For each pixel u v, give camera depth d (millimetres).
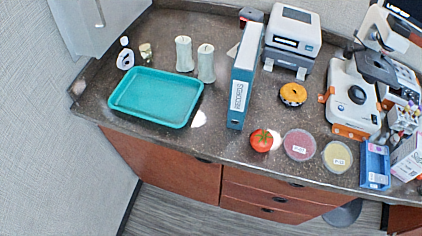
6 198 384
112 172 1020
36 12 375
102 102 646
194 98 625
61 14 456
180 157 745
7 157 393
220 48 778
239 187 830
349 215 1286
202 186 964
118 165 1068
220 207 1238
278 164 560
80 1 418
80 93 654
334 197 677
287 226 1297
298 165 559
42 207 551
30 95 453
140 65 729
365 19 528
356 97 595
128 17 646
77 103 644
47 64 489
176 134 597
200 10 895
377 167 546
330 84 650
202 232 1274
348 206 1301
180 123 612
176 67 715
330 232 1261
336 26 774
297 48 642
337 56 794
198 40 800
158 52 763
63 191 668
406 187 514
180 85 681
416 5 303
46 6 400
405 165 482
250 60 450
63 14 455
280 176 556
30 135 481
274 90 684
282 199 809
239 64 442
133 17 673
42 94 501
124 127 604
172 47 778
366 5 638
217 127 611
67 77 592
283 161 565
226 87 684
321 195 689
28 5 336
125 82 668
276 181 683
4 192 378
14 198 419
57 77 547
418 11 311
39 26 407
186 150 587
